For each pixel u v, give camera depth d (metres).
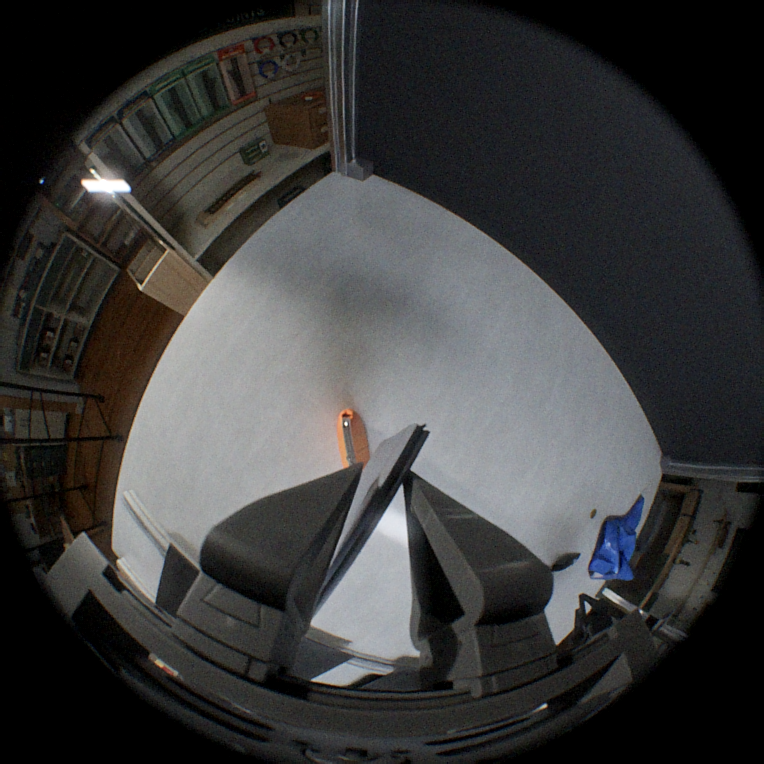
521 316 0.333
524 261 0.342
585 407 0.326
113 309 1.067
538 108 0.088
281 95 0.427
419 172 0.297
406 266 0.326
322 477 0.074
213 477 0.270
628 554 0.232
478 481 0.298
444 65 0.082
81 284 0.760
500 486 0.299
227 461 0.275
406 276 0.324
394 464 0.091
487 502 0.296
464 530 0.052
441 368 0.312
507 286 0.337
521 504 0.299
